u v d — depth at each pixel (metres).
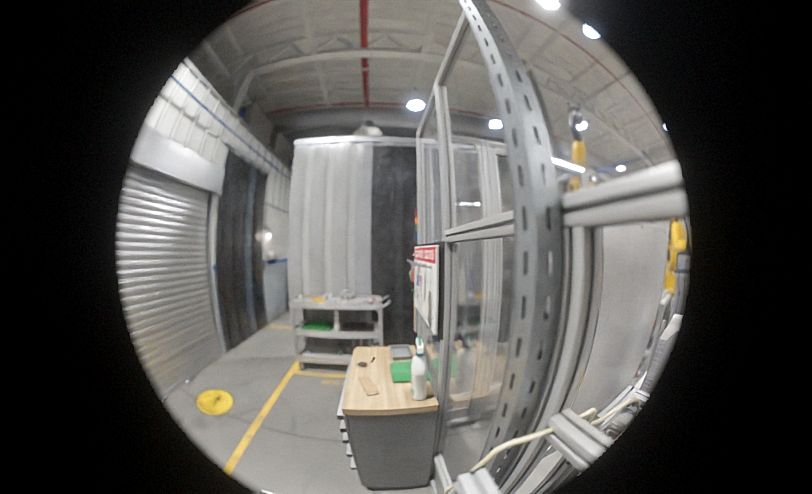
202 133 1.588
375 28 2.665
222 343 2.080
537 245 0.233
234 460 0.547
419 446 0.717
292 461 0.808
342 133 7.055
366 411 0.692
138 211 0.796
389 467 0.696
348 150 2.711
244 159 2.654
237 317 2.554
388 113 4.238
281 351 2.589
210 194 2.067
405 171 2.794
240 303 2.672
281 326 3.585
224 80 2.342
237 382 1.575
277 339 2.975
